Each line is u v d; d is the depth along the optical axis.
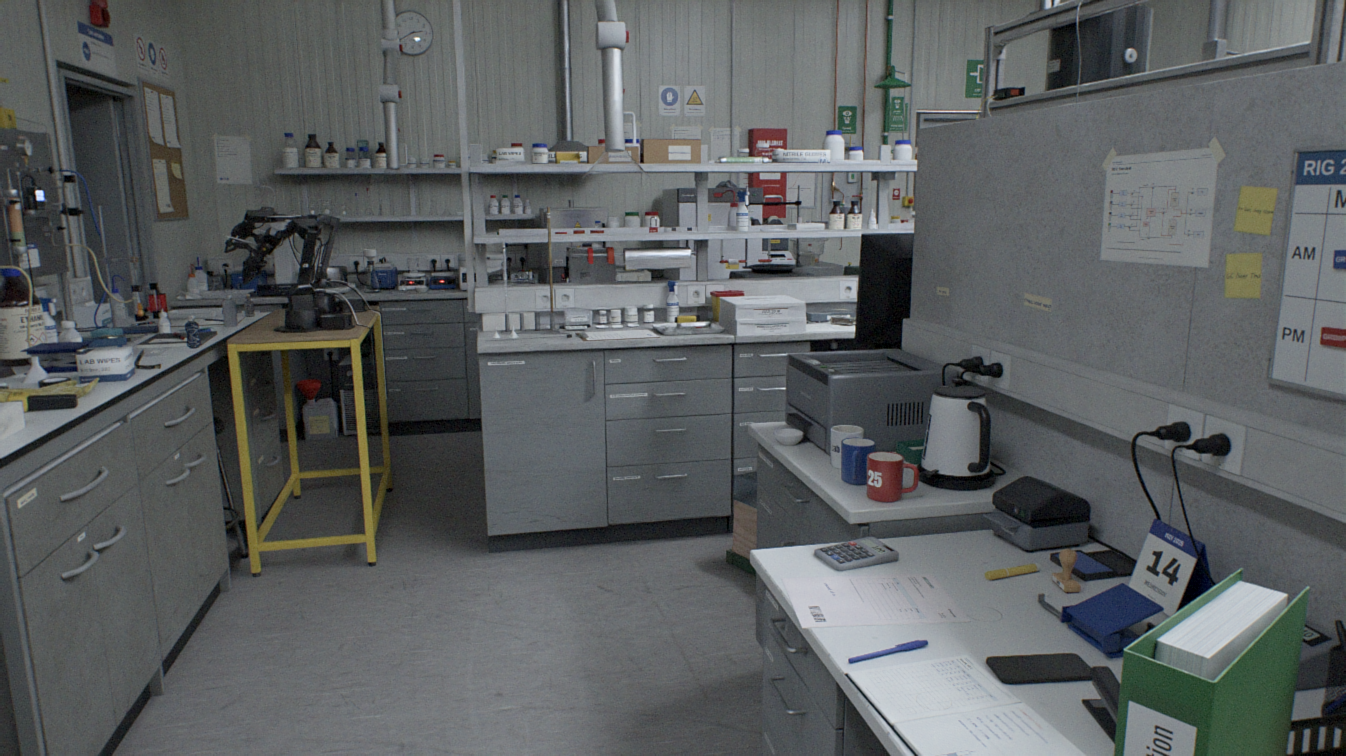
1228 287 1.591
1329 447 1.356
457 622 3.232
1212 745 0.800
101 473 2.403
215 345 3.409
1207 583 1.599
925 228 2.679
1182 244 1.692
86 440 2.390
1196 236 1.658
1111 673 1.298
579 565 3.723
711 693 2.757
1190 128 1.661
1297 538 1.479
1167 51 6.344
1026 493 1.926
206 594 3.205
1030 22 2.495
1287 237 1.458
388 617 3.275
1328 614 1.430
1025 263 2.190
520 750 2.481
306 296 3.692
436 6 5.938
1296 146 1.446
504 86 6.115
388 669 2.914
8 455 1.926
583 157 4.139
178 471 2.983
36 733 2.021
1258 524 1.554
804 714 1.715
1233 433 1.527
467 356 5.698
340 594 3.469
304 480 4.878
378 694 2.767
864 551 1.861
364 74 5.930
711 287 4.273
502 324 3.994
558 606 3.352
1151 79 2.042
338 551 3.892
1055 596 1.690
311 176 5.984
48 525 2.107
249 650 3.044
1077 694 1.359
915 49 6.628
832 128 6.617
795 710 1.703
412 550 3.896
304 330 3.616
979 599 1.680
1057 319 2.077
